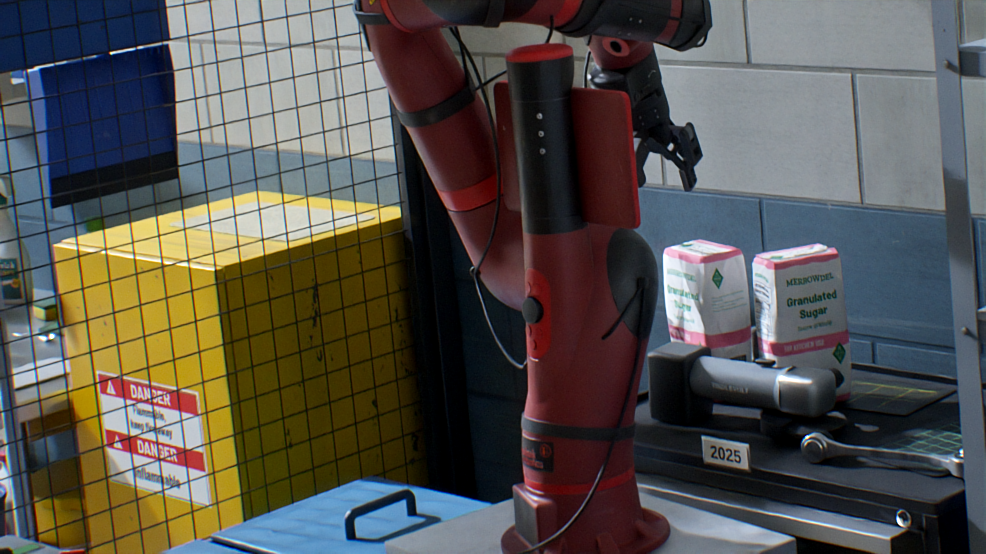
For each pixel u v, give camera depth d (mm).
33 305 5126
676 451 3297
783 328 3424
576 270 2948
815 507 3140
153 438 4228
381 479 3900
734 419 3453
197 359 4093
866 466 3189
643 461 3344
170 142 3984
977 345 2929
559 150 2926
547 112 2916
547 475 2967
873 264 3624
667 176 3893
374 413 4267
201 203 4810
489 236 3111
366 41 3021
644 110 3358
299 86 4524
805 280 3428
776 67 3692
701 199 3849
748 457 3199
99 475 4374
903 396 3477
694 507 3240
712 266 3506
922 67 3496
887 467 3177
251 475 4083
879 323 3635
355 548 3580
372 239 4191
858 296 3655
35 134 3716
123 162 3830
